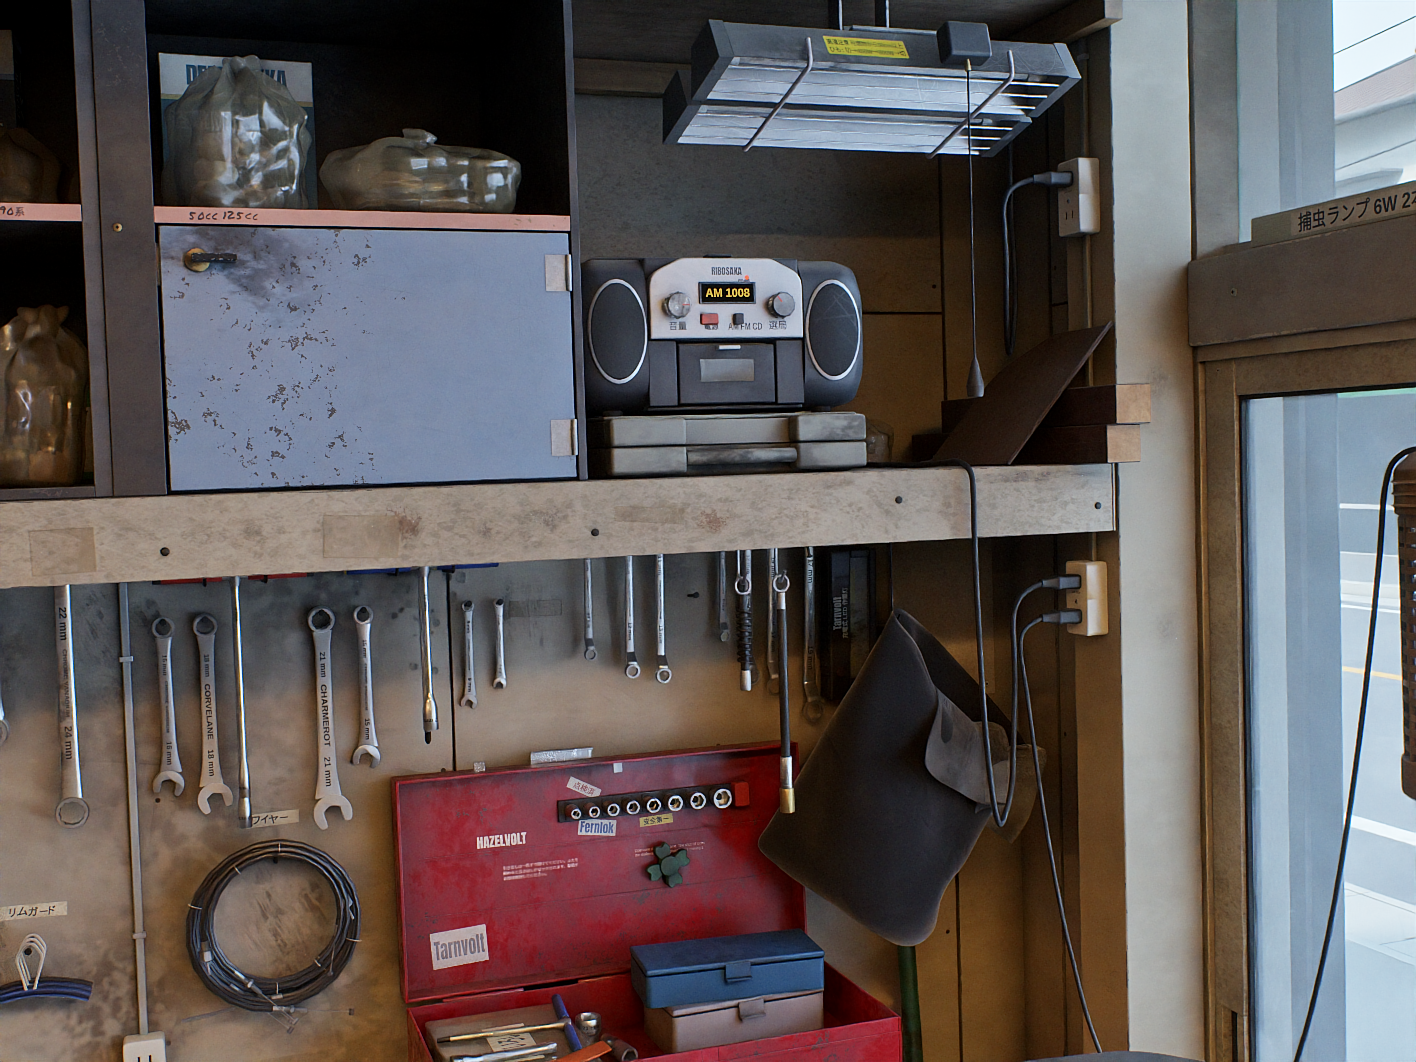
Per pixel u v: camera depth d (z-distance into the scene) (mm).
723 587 2051
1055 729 2135
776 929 2076
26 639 1791
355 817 1922
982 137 1776
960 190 2170
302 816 1901
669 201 2032
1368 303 1535
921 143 1798
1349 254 1556
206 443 1437
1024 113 1729
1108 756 1826
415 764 1945
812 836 1918
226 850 1872
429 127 1916
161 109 1744
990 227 2187
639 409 1667
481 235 1515
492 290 1521
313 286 1464
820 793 1912
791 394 1688
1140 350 1788
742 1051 1725
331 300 1470
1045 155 2096
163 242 1419
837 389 1707
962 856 1905
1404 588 1305
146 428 1418
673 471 1599
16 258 1618
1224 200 1819
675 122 1651
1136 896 1809
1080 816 1888
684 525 1590
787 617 2106
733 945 1924
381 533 1489
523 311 1532
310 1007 1911
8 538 1380
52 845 1808
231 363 1442
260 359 1450
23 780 1795
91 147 1398
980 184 2180
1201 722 1839
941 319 2169
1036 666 2174
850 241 2119
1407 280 1485
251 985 1797
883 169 2132
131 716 1825
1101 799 1843
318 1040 1916
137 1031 1845
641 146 2017
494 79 1851
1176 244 1799
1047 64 1648
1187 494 1815
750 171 2068
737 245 2065
